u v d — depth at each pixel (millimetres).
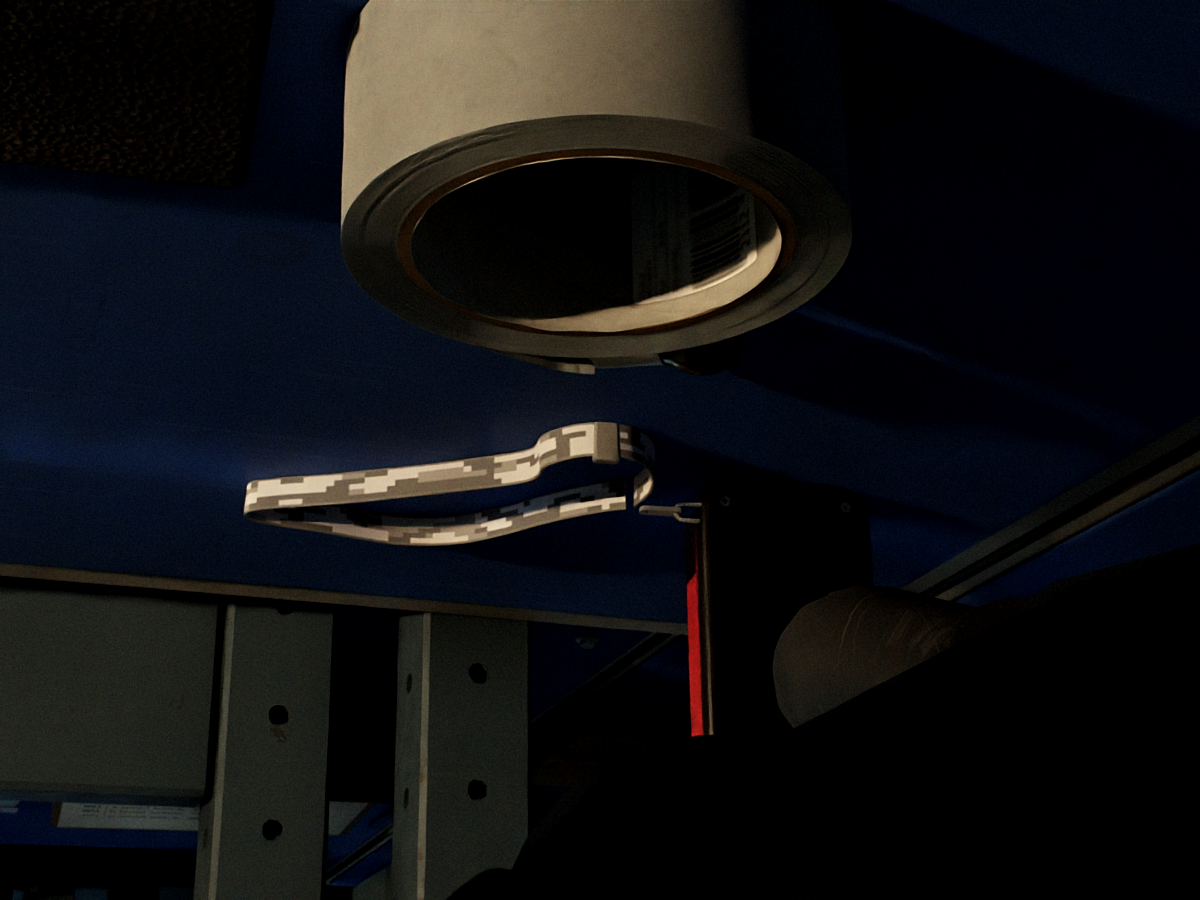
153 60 398
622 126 353
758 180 374
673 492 669
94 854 1543
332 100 427
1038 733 111
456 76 361
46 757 801
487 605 803
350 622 957
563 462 640
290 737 829
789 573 644
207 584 770
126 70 401
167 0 378
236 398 586
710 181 439
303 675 841
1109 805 110
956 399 592
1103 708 113
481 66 359
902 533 713
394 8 379
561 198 450
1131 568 128
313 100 427
